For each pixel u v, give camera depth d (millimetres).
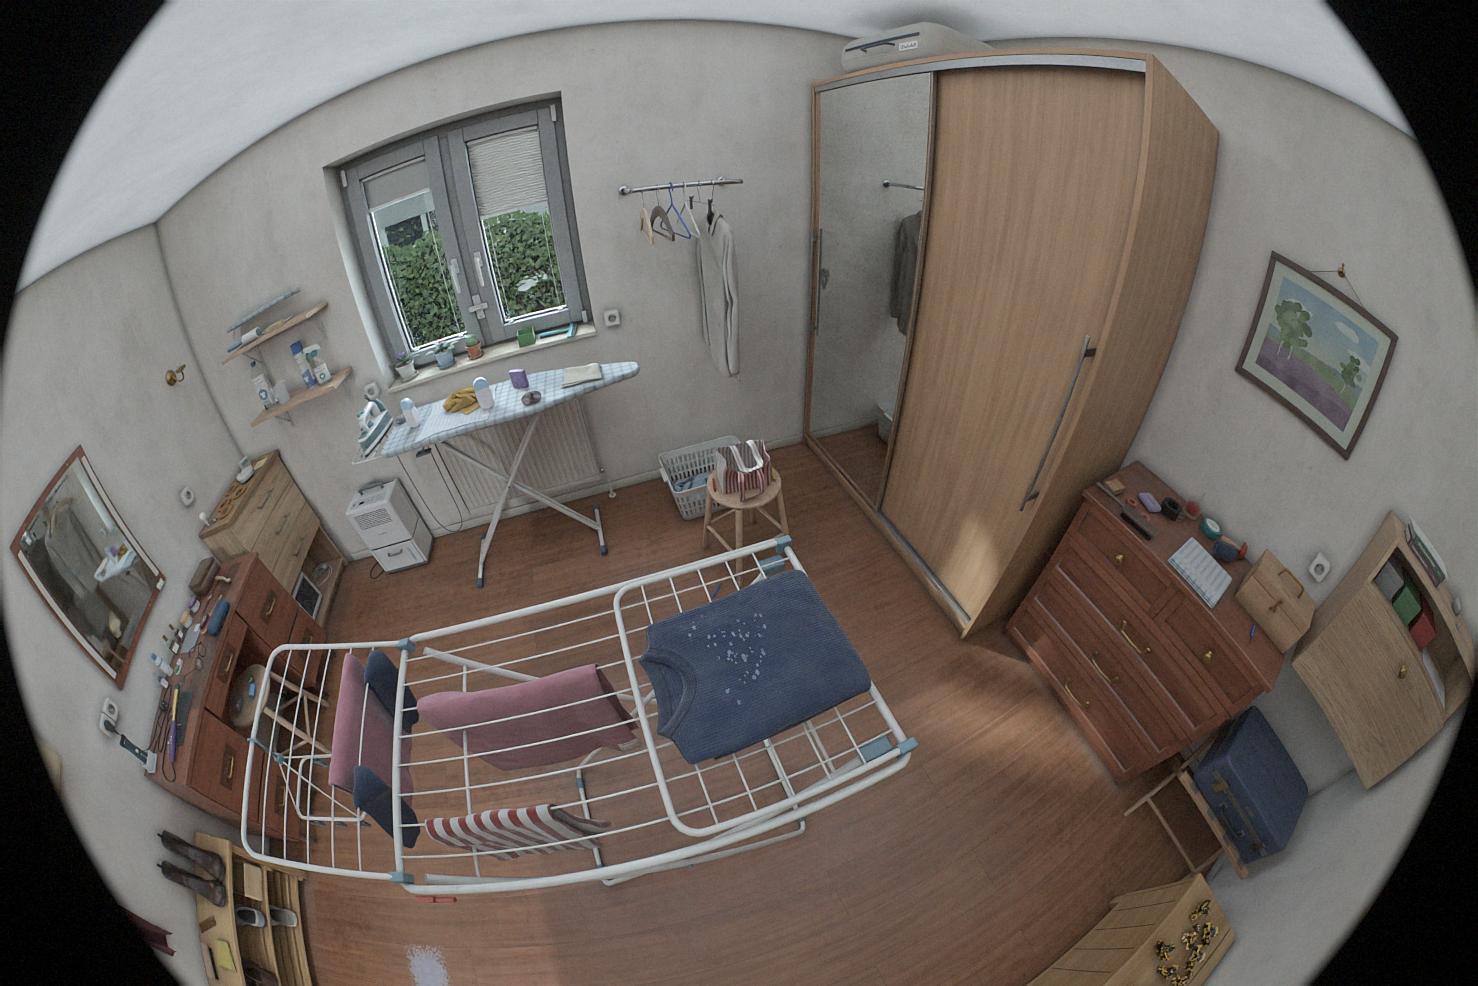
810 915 942
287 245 1058
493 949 754
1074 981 434
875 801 1231
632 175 1582
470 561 2117
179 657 659
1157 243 690
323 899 652
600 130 1408
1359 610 318
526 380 1713
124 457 529
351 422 1672
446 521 2234
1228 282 730
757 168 1735
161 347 730
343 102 831
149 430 691
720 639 719
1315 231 352
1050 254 928
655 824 1195
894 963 774
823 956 825
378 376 1624
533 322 1934
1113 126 576
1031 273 1013
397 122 1021
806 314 2315
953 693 1519
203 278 844
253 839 638
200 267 804
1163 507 1047
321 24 327
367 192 1224
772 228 1950
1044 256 949
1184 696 820
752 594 776
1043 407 1125
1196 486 1037
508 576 2043
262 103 472
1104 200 706
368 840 939
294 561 1521
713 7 1073
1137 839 868
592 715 800
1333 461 491
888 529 2112
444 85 1016
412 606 1864
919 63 964
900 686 1569
